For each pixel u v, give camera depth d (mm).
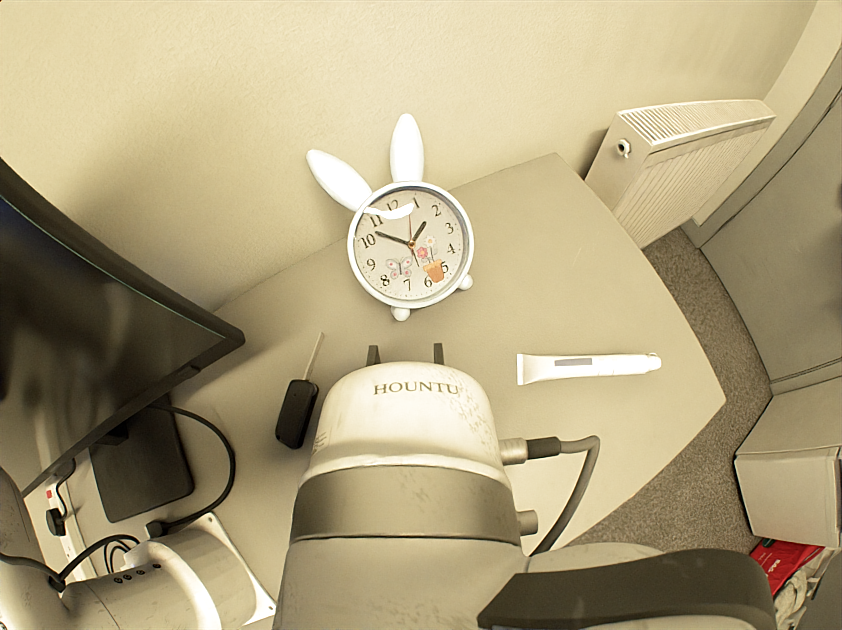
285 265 360
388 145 280
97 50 62
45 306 62
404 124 250
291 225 310
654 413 267
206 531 240
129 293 93
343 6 138
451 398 118
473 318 308
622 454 258
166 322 121
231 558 223
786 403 755
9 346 52
